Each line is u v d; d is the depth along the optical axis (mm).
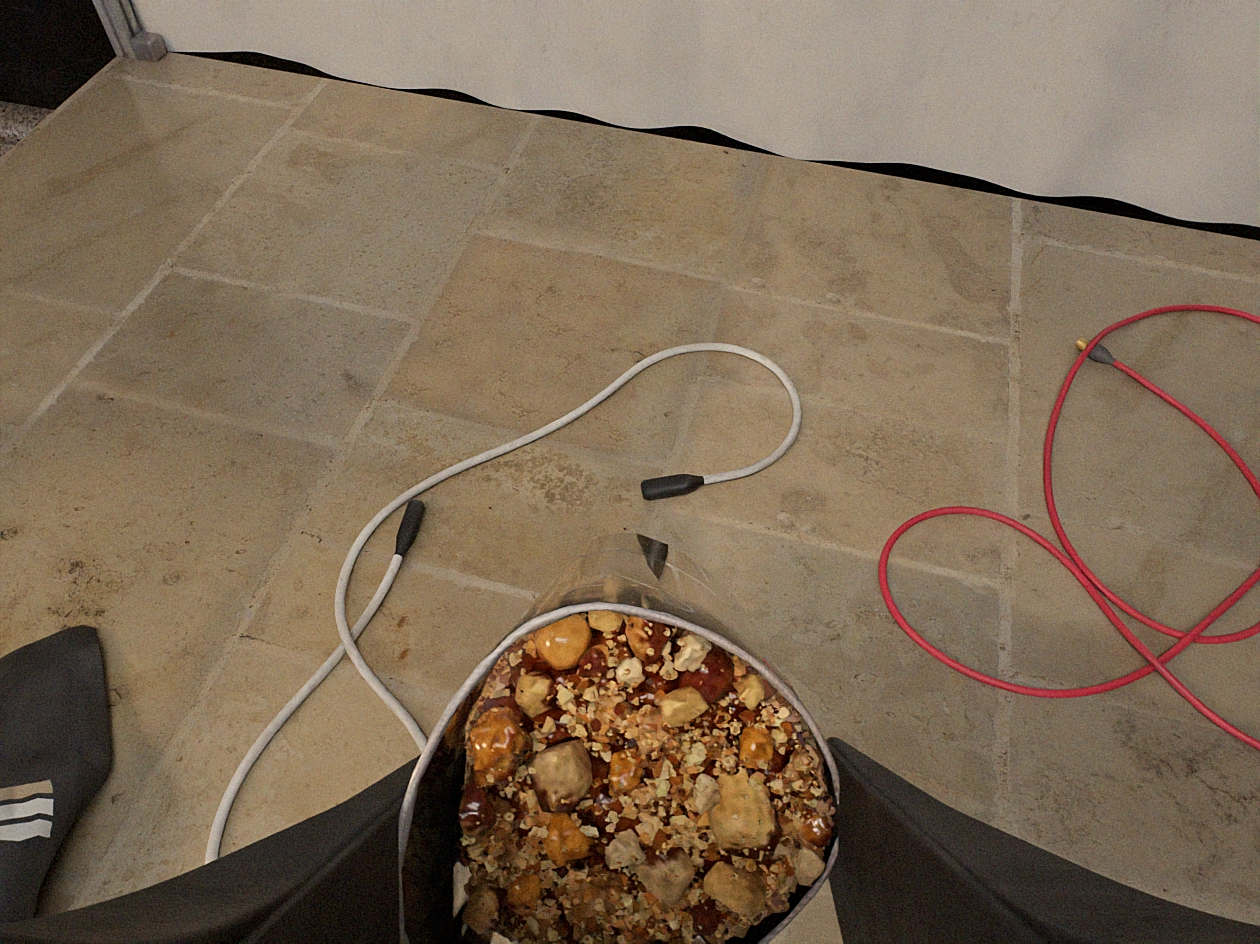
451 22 728
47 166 706
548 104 758
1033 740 445
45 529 508
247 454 542
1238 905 402
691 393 576
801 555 506
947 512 521
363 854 91
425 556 502
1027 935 68
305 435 551
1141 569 504
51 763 403
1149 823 422
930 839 91
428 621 478
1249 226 1087
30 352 588
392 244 657
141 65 793
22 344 592
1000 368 593
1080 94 636
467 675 461
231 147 724
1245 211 678
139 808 419
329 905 82
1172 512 528
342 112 755
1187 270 654
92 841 410
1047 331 615
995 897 76
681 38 690
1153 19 591
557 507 523
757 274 644
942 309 626
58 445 543
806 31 647
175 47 804
